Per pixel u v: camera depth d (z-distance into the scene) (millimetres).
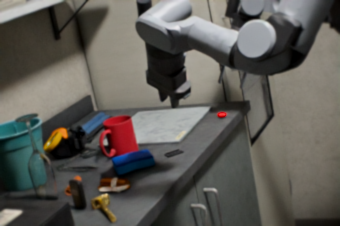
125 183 1491
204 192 1701
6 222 1277
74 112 2160
